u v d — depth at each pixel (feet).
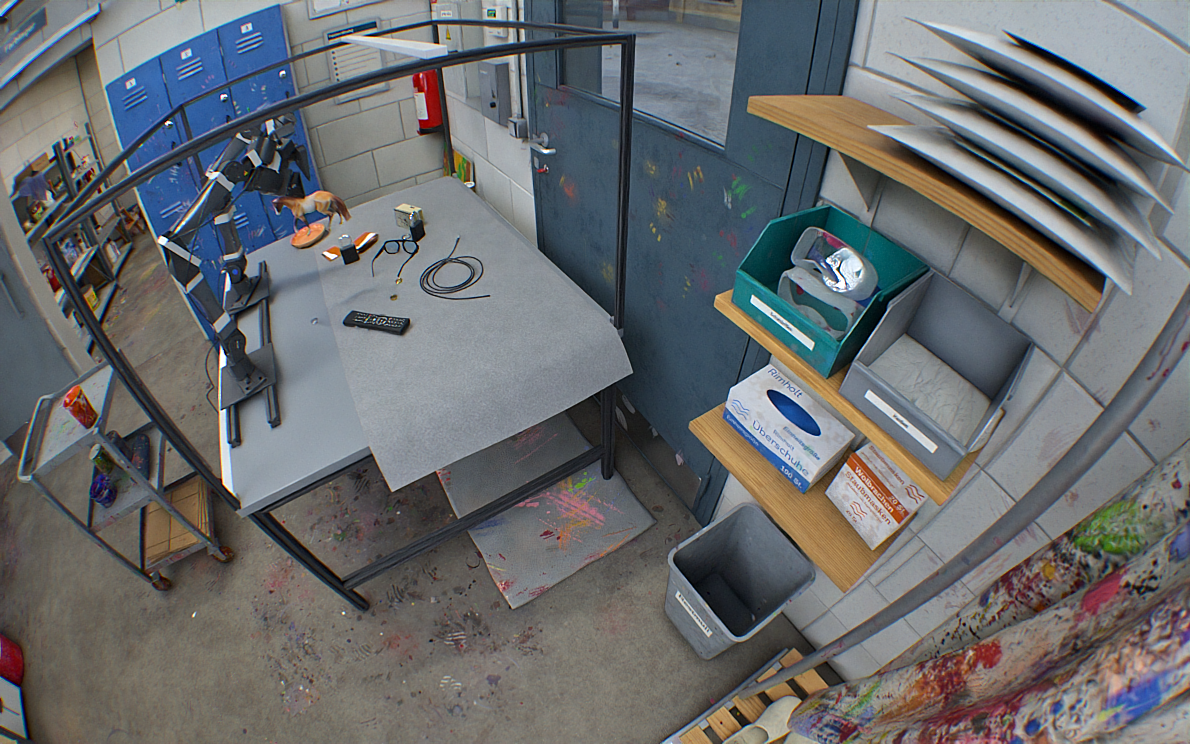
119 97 3.190
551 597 4.900
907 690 1.562
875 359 2.119
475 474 5.938
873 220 2.287
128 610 3.752
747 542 4.379
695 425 3.208
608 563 5.210
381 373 3.736
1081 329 1.457
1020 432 1.913
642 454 6.199
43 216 5.307
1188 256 0.853
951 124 1.094
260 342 3.854
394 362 3.829
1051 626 0.954
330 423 3.362
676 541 5.416
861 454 2.540
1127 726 0.416
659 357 4.830
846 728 1.785
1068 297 1.474
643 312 4.740
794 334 2.131
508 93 5.253
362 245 5.050
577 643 4.549
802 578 3.801
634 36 2.456
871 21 1.707
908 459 1.762
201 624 3.997
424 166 8.593
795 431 2.812
